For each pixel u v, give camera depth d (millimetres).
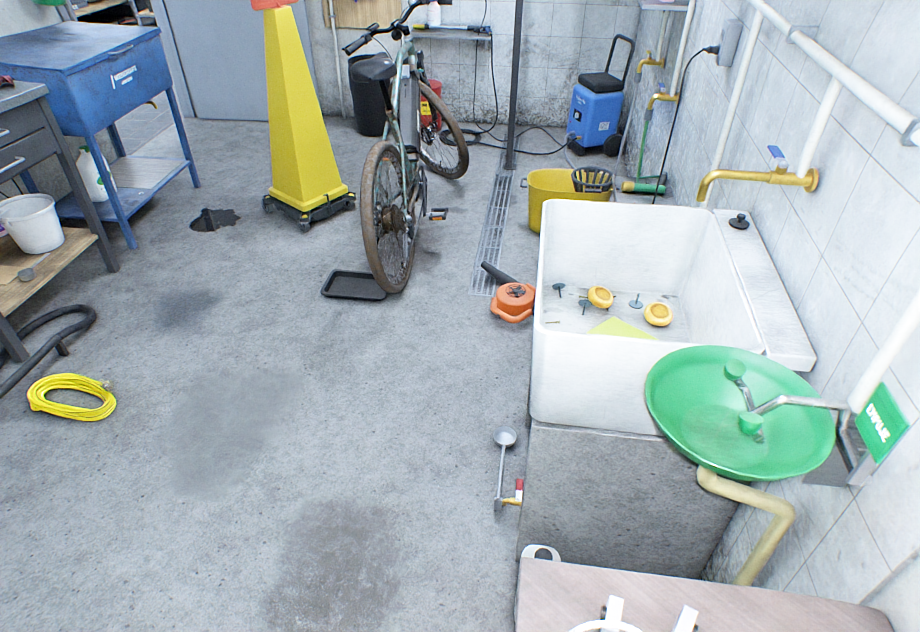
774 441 946
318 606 1594
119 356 2373
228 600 1606
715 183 1811
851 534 922
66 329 2367
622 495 1418
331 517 1804
